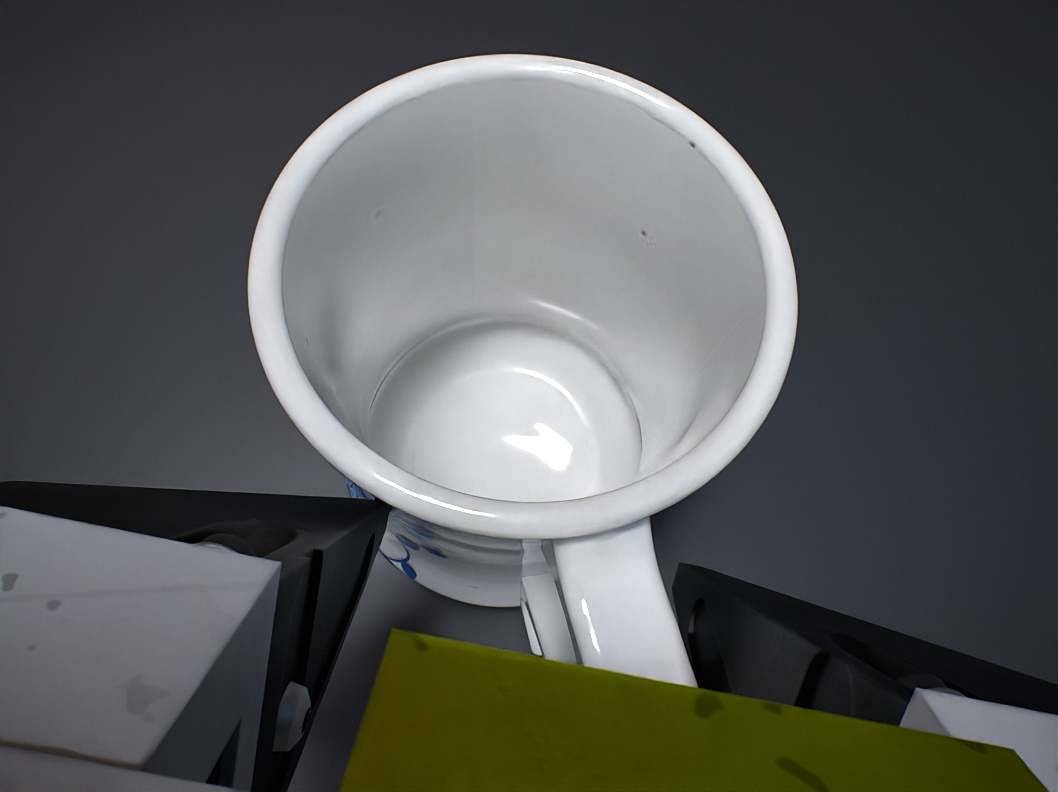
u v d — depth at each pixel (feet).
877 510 0.679
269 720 0.197
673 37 0.890
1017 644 0.640
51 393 0.667
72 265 0.718
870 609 0.643
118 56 0.821
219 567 0.166
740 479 0.681
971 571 0.663
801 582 0.648
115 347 0.688
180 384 0.679
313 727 0.578
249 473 0.651
